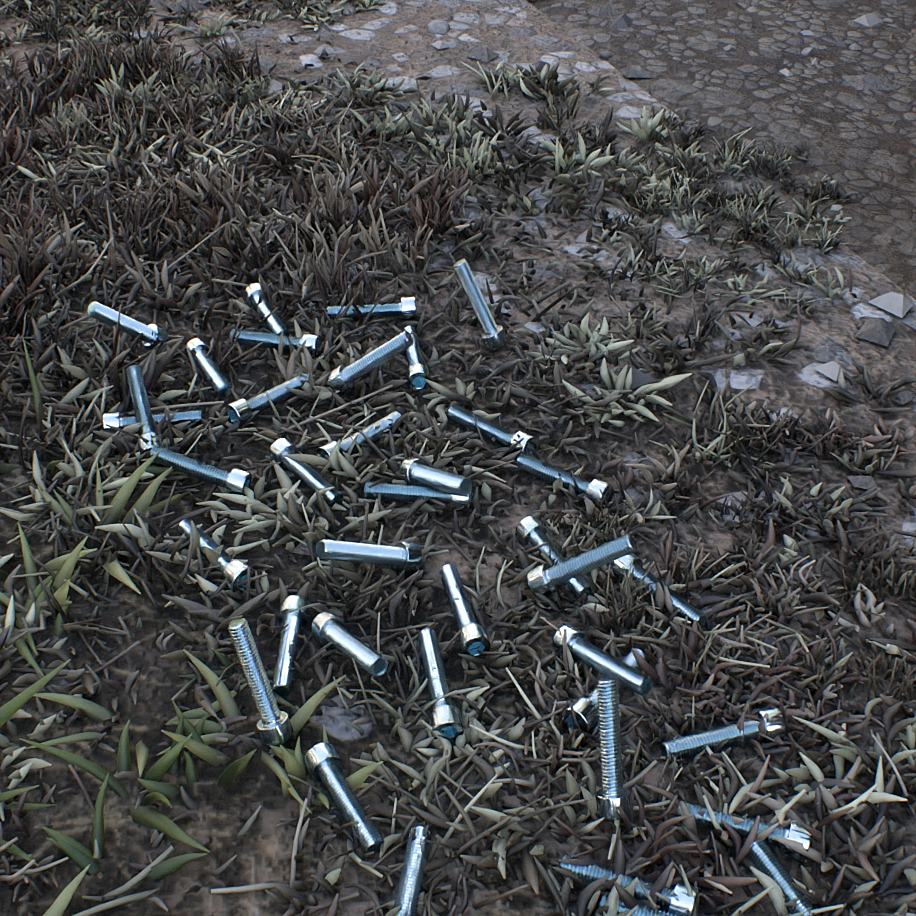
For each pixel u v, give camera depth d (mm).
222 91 790
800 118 779
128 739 408
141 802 396
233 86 795
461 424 541
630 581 464
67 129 737
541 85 807
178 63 809
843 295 625
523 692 425
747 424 534
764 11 917
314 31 874
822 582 465
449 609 462
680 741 411
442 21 884
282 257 639
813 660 437
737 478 518
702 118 778
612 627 456
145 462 494
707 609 456
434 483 495
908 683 420
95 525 491
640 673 419
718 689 429
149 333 576
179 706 426
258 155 719
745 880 364
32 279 604
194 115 752
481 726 418
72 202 682
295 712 425
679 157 730
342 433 537
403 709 427
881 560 470
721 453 529
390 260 621
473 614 453
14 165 699
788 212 685
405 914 361
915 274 644
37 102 763
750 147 743
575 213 677
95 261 625
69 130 747
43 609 454
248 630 405
